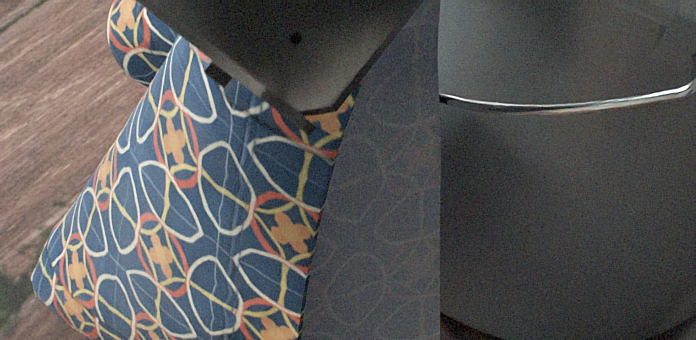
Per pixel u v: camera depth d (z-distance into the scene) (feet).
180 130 1.062
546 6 1.090
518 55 1.166
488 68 1.211
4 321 1.625
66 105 1.835
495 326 1.651
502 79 1.209
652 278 1.464
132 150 1.175
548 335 1.639
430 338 1.290
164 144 1.098
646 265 1.427
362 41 0.654
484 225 1.443
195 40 0.637
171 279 1.178
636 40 1.067
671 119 1.147
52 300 1.402
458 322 1.728
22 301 1.645
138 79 1.326
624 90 1.131
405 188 1.142
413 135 1.107
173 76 1.059
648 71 1.096
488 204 1.401
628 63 1.097
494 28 1.160
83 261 1.324
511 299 1.567
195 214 1.096
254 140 0.980
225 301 1.138
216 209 1.069
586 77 1.137
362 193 1.118
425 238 1.197
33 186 1.748
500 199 1.379
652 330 1.669
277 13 0.663
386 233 1.166
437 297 1.255
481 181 1.372
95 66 1.884
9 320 1.627
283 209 1.012
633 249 1.388
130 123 1.198
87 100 1.846
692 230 1.343
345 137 1.067
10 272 1.667
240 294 1.118
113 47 1.300
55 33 1.908
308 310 1.188
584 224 1.355
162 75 1.097
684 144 1.180
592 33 1.085
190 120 1.040
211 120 1.009
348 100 0.922
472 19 1.175
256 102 0.954
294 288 1.071
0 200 1.727
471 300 1.613
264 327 1.130
